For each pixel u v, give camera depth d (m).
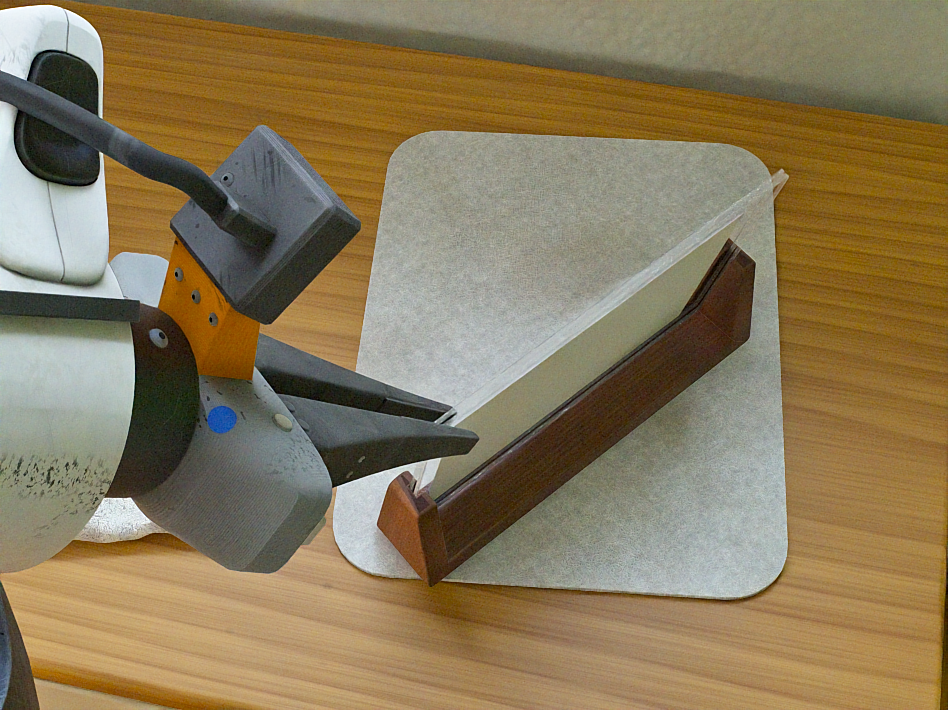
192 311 0.360
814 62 0.743
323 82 0.758
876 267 0.680
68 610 0.592
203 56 0.772
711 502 0.608
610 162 0.717
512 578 0.591
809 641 0.575
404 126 0.739
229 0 0.802
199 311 0.357
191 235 0.354
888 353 0.652
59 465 0.301
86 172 0.318
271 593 0.594
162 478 0.359
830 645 0.574
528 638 0.579
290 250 0.341
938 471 0.617
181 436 0.354
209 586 0.596
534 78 0.756
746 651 0.574
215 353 0.359
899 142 0.724
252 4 0.800
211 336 0.355
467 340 0.658
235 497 0.360
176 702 0.576
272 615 0.588
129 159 0.306
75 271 0.307
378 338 0.660
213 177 0.356
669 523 0.603
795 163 0.718
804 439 0.628
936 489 0.613
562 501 0.610
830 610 0.583
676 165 0.715
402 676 0.572
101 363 0.307
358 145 0.732
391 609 0.588
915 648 0.572
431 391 0.643
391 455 0.447
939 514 0.606
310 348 0.662
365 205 0.710
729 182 0.708
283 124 0.742
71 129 0.305
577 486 0.614
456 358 0.653
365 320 0.666
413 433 0.452
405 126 0.739
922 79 0.736
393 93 0.752
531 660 0.574
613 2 0.740
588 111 0.741
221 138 0.738
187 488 0.361
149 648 0.581
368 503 0.612
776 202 0.704
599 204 0.702
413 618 0.586
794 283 0.676
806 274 0.679
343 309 0.674
